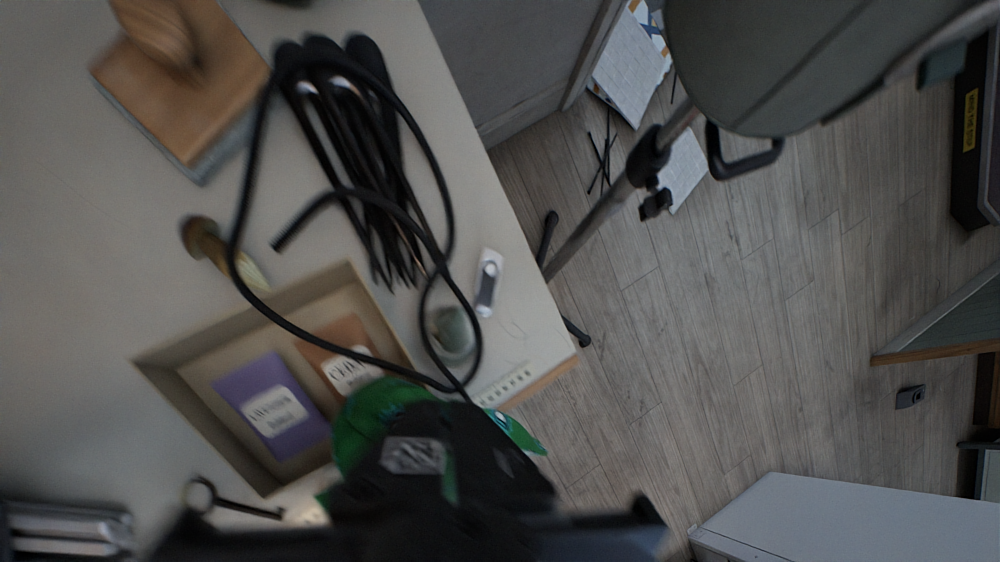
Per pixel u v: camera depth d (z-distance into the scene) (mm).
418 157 281
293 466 315
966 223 1646
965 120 1439
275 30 236
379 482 101
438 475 118
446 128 281
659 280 1240
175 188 242
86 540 262
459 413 151
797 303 1476
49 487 266
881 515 1219
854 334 1643
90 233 235
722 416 1524
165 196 242
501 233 316
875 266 1560
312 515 334
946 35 238
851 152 1345
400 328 312
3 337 236
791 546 1314
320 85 231
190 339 240
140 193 237
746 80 265
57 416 256
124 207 237
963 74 1382
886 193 1460
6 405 246
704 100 290
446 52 630
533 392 371
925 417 2039
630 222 1147
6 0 199
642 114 1034
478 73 716
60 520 252
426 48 263
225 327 249
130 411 269
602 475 1406
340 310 292
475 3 581
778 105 282
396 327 311
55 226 229
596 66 958
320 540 90
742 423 1575
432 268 307
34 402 250
